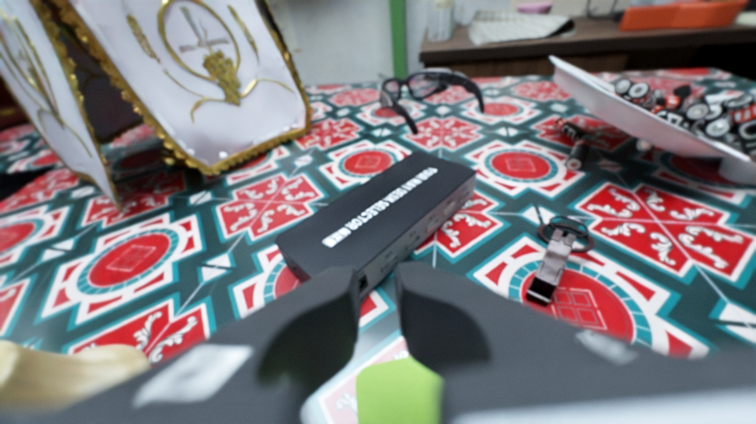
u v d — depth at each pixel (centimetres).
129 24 22.9
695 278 16.4
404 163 24.5
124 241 23.9
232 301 18.1
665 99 27.3
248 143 32.5
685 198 21.9
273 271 19.8
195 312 17.6
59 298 19.5
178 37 25.8
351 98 50.6
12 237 25.8
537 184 25.1
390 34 104.7
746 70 75.8
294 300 6.8
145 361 15.1
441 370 6.8
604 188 23.8
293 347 5.9
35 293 20.1
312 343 6.4
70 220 27.2
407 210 19.3
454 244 20.3
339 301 7.0
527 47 60.9
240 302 17.9
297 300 6.8
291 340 5.9
